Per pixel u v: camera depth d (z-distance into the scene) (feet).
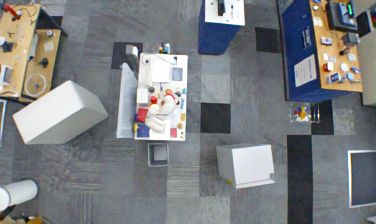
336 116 10.717
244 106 10.197
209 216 9.190
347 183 10.189
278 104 10.421
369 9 10.291
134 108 6.442
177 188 9.238
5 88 6.575
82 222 8.526
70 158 8.907
